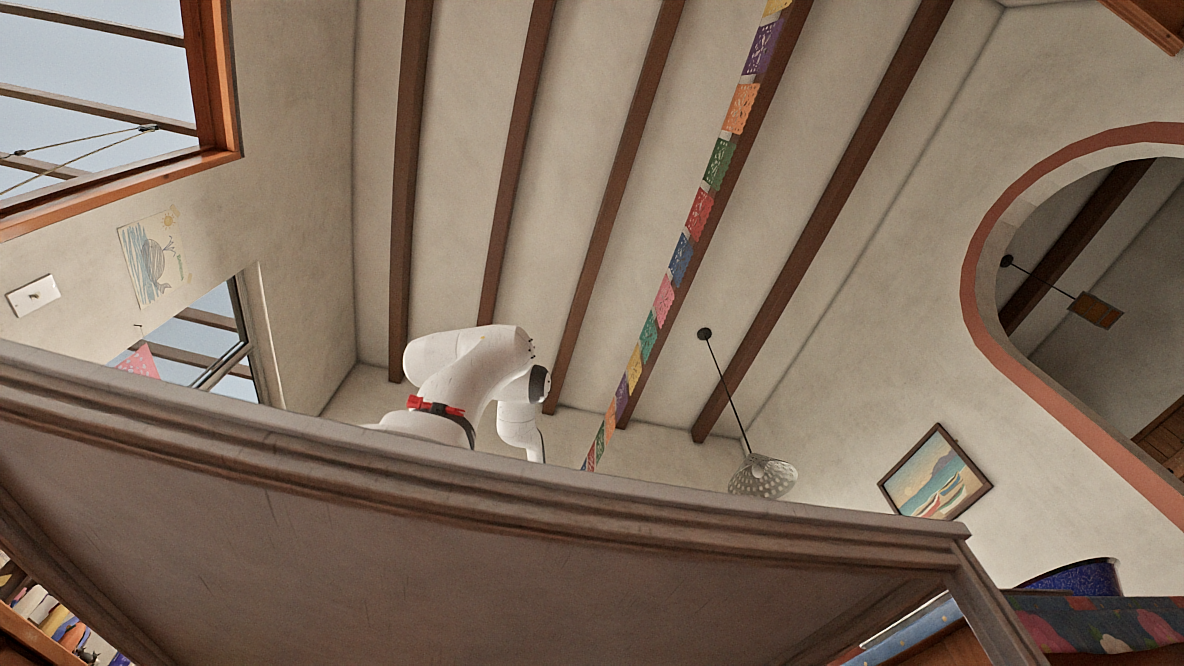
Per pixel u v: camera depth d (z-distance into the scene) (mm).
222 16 1183
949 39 1987
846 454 2442
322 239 2225
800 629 686
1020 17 1805
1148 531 1078
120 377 371
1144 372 2415
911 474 1973
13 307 796
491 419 3081
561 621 639
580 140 2308
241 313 1806
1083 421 1327
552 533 421
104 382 361
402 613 631
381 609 625
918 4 1906
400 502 388
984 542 1560
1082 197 2441
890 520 512
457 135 2281
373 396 2928
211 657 831
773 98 2181
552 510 416
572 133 2287
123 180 1048
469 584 566
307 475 369
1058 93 1596
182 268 1301
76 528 524
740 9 1951
